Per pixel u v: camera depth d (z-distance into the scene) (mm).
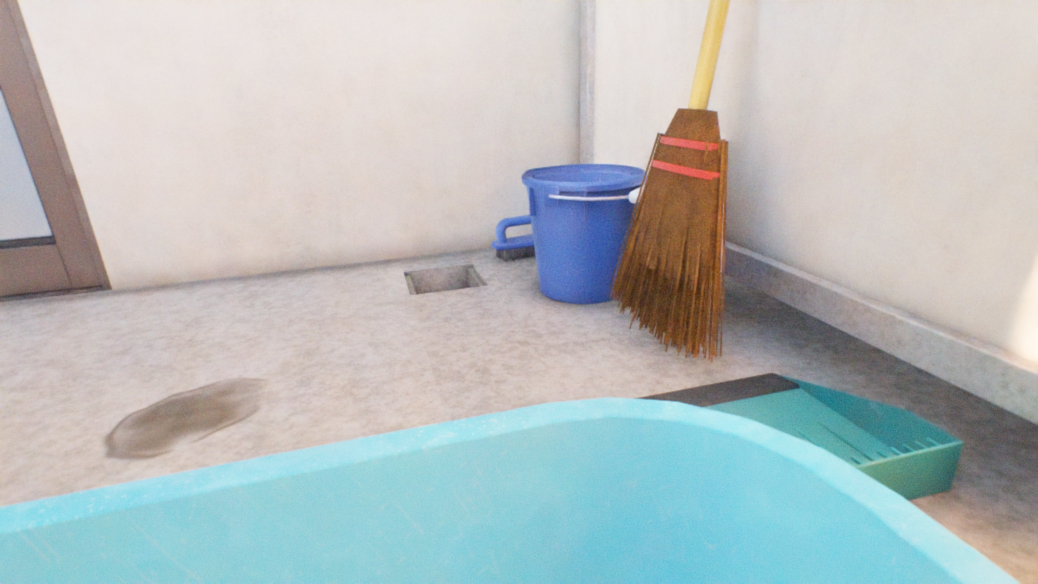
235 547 235
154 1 938
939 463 463
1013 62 424
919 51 490
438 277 1124
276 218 1099
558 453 266
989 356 452
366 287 1022
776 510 239
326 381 697
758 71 681
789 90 637
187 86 989
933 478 467
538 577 285
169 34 958
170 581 232
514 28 1101
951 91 469
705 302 642
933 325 503
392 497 248
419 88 1090
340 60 1038
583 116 1175
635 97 981
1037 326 431
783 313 839
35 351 816
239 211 1077
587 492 274
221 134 1027
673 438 260
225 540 233
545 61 1138
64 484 532
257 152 1052
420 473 249
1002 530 437
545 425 259
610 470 272
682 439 258
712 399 611
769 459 236
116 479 535
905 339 521
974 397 610
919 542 187
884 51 521
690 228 647
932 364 499
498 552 273
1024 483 485
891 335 534
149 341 833
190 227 1064
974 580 173
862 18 539
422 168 1142
